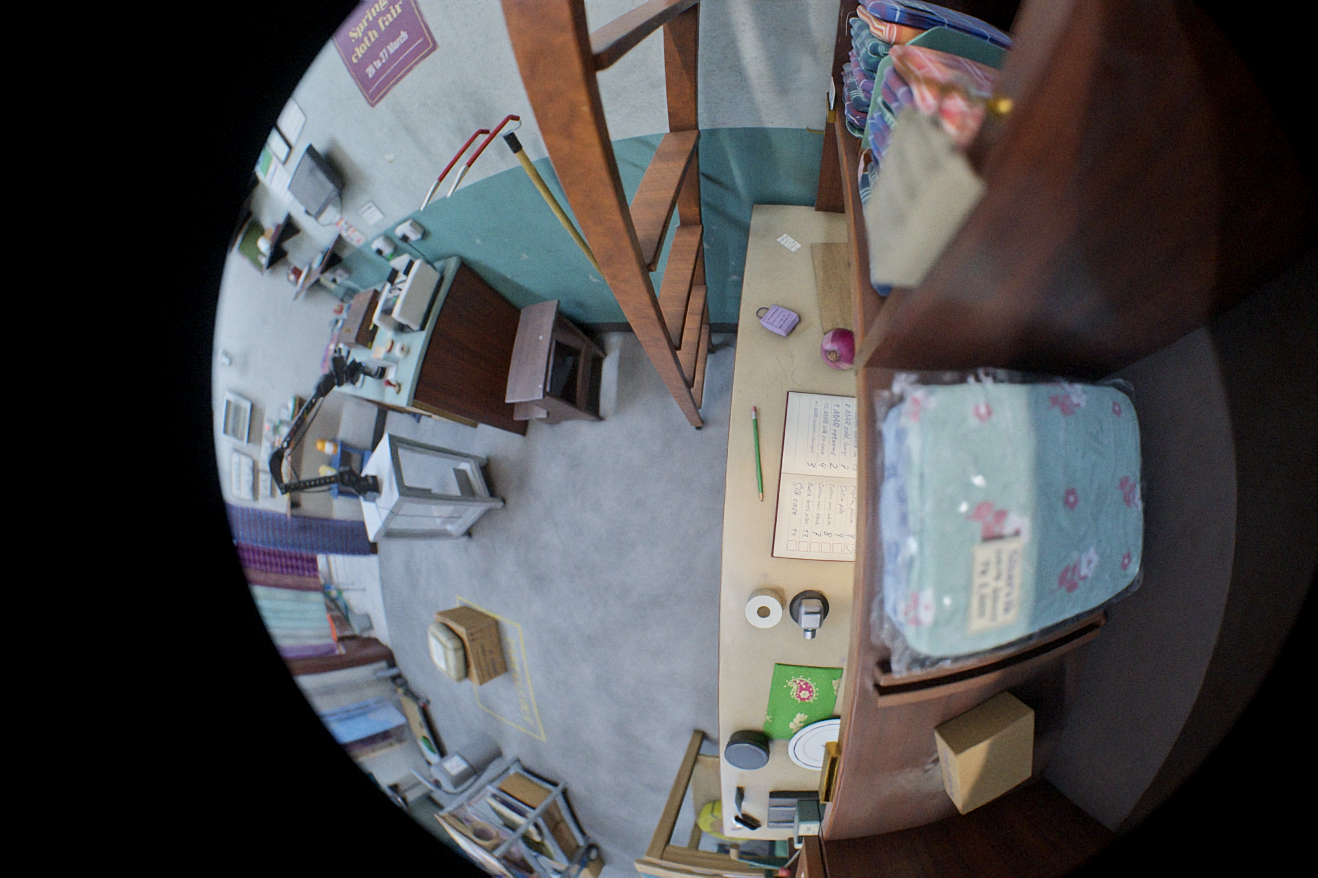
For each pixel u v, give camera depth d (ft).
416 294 2.269
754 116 1.813
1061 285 0.448
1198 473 0.400
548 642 3.553
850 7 0.952
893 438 0.797
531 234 2.770
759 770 1.256
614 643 3.677
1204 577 0.272
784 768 1.266
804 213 2.539
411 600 3.272
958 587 0.526
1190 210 0.183
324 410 2.466
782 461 1.938
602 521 4.268
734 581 1.726
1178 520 0.438
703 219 2.830
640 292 1.351
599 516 4.288
